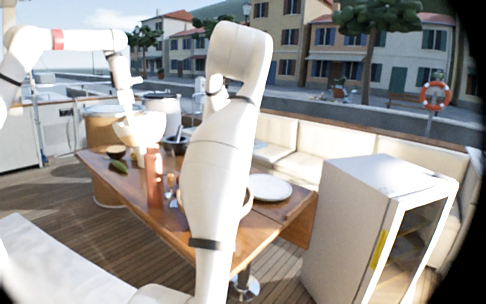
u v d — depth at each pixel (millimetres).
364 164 1147
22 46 531
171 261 1565
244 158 300
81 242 1664
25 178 2543
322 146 2288
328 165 1166
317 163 2176
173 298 243
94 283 591
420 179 977
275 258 1625
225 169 278
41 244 704
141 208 934
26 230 758
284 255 1653
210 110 505
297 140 2490
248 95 334
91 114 1901
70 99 3366
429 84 4584
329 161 1175
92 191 2397
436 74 4530
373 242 900
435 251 1370
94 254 1564
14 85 549
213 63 388
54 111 3199
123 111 2018
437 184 939
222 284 242
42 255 659
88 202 2193
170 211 951
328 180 1169
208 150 287
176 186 1150
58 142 3319
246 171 304
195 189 270
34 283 553
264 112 2882
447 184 919
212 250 243
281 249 1714
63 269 621
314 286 1272
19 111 2538
